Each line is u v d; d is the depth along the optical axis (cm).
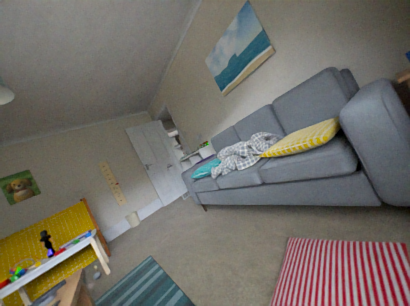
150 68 266.2
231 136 190.1
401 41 99.7
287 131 139.7
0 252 194.5
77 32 159.8
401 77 79.8
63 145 304.4
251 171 112.8
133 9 165.1
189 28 217.3
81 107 274.3
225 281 88.0
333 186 78.6
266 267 83.7
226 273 93.0
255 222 127.2
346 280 52.7
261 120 153.2
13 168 261.0
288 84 154.7
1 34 132.9
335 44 121.3
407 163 56.7
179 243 156.7
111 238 302.8
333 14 116.4
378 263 53.2
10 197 248.3
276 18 142.2
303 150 86.6
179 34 225.8
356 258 57.6
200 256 120.4
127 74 252.7
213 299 81.3
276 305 56.9
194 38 217.4
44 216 264.8
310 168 80.6
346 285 51.4
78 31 159.3
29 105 216.1
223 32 183.6
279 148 96.2
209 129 264.8
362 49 112.5
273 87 165.9
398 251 54.8
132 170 358.2
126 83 272.6
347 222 85.5
